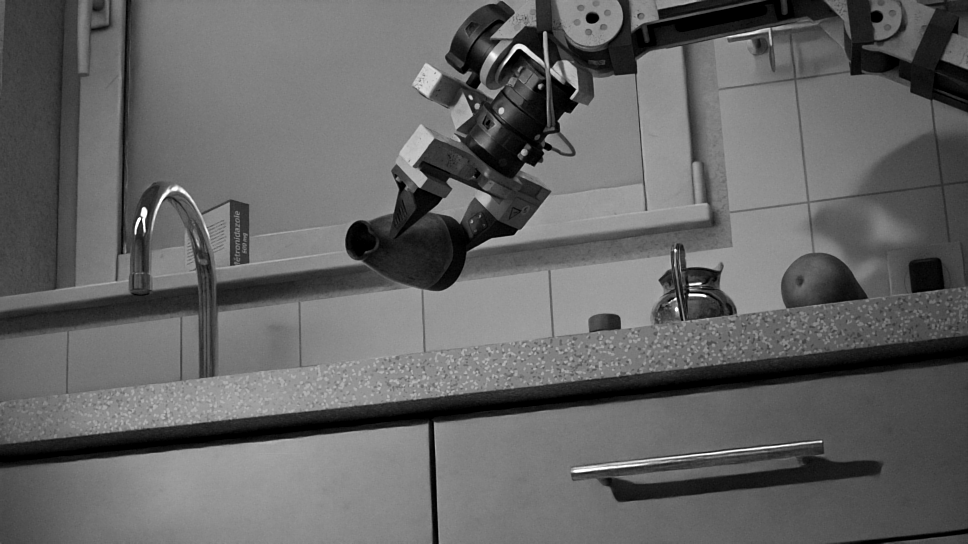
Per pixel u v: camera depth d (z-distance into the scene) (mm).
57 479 1764
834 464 1590
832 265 1638
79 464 1763
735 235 2254
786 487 1595
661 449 1631
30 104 2661
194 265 2493
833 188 2240
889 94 2255
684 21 1812
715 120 2309
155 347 2401
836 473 1588
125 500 1741
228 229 2454
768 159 2270
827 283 1629
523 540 1638
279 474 1711
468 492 1662
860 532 1569
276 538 1694
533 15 1774
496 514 1651
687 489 1615
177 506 1726
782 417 1613
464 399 1661
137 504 1737
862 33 1716
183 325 2400
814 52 2294
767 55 2308
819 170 2250
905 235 2202
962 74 1692
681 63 2506
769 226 2247
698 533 1602
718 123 2307
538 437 1661
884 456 1581
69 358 2427
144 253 2142
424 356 1665
